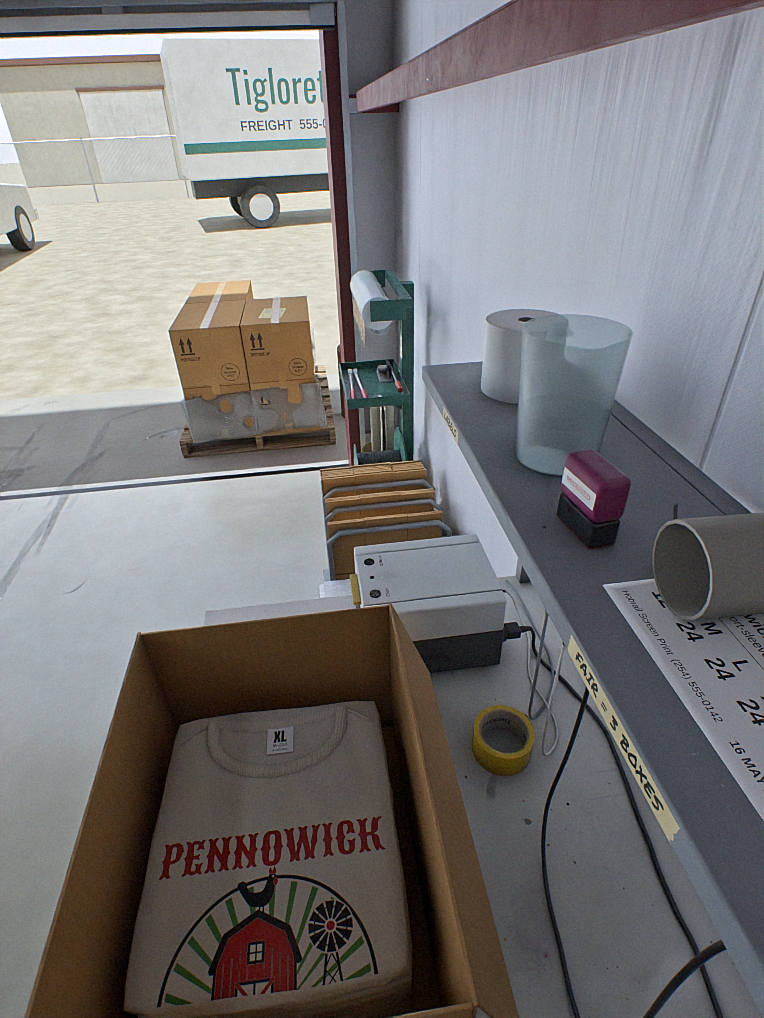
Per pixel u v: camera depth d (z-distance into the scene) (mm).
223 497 3274
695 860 320
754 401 601
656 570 495
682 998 660
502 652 1108
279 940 574
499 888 764
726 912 296
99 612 2511
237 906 600
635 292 798
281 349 3372
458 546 1105
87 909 543
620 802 856
